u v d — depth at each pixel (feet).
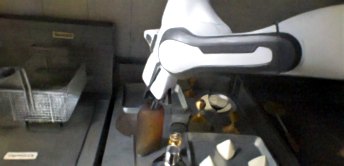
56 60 3.316
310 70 1.142
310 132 3.380
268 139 3.079
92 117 3.151
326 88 4.172
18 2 3.460
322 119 3.753
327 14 1.087
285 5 3.874
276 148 2.890
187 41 1.361
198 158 2.660
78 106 3.266
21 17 3.375
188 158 2.487
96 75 3.643
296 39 1.087
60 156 2.412
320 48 1.073
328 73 1.130
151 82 2.163
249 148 2.912
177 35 1.400
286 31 1.112
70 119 2.984
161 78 2.051
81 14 3.622
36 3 3.491
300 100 4.228
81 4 3.560
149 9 3.691
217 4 3.761
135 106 3.495
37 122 2.857
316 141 3.198
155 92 2.167
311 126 3.529
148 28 3.817
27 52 3.387
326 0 3.905
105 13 3.651
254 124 3.475
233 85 4.324
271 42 1.113
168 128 3.106
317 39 1.071
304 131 3.387
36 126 2.788
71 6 3.558
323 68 1.113
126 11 3.670
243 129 3.270
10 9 3.490
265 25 3.987
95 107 3.317
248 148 2.910
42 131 2.722
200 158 2.664
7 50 3.346
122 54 3.959
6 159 2.297
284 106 4.011
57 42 3.369
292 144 2.993
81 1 3.542
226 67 1.275
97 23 3.547
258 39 1.144
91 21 3.558
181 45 1.383
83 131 2.805
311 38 1.079
